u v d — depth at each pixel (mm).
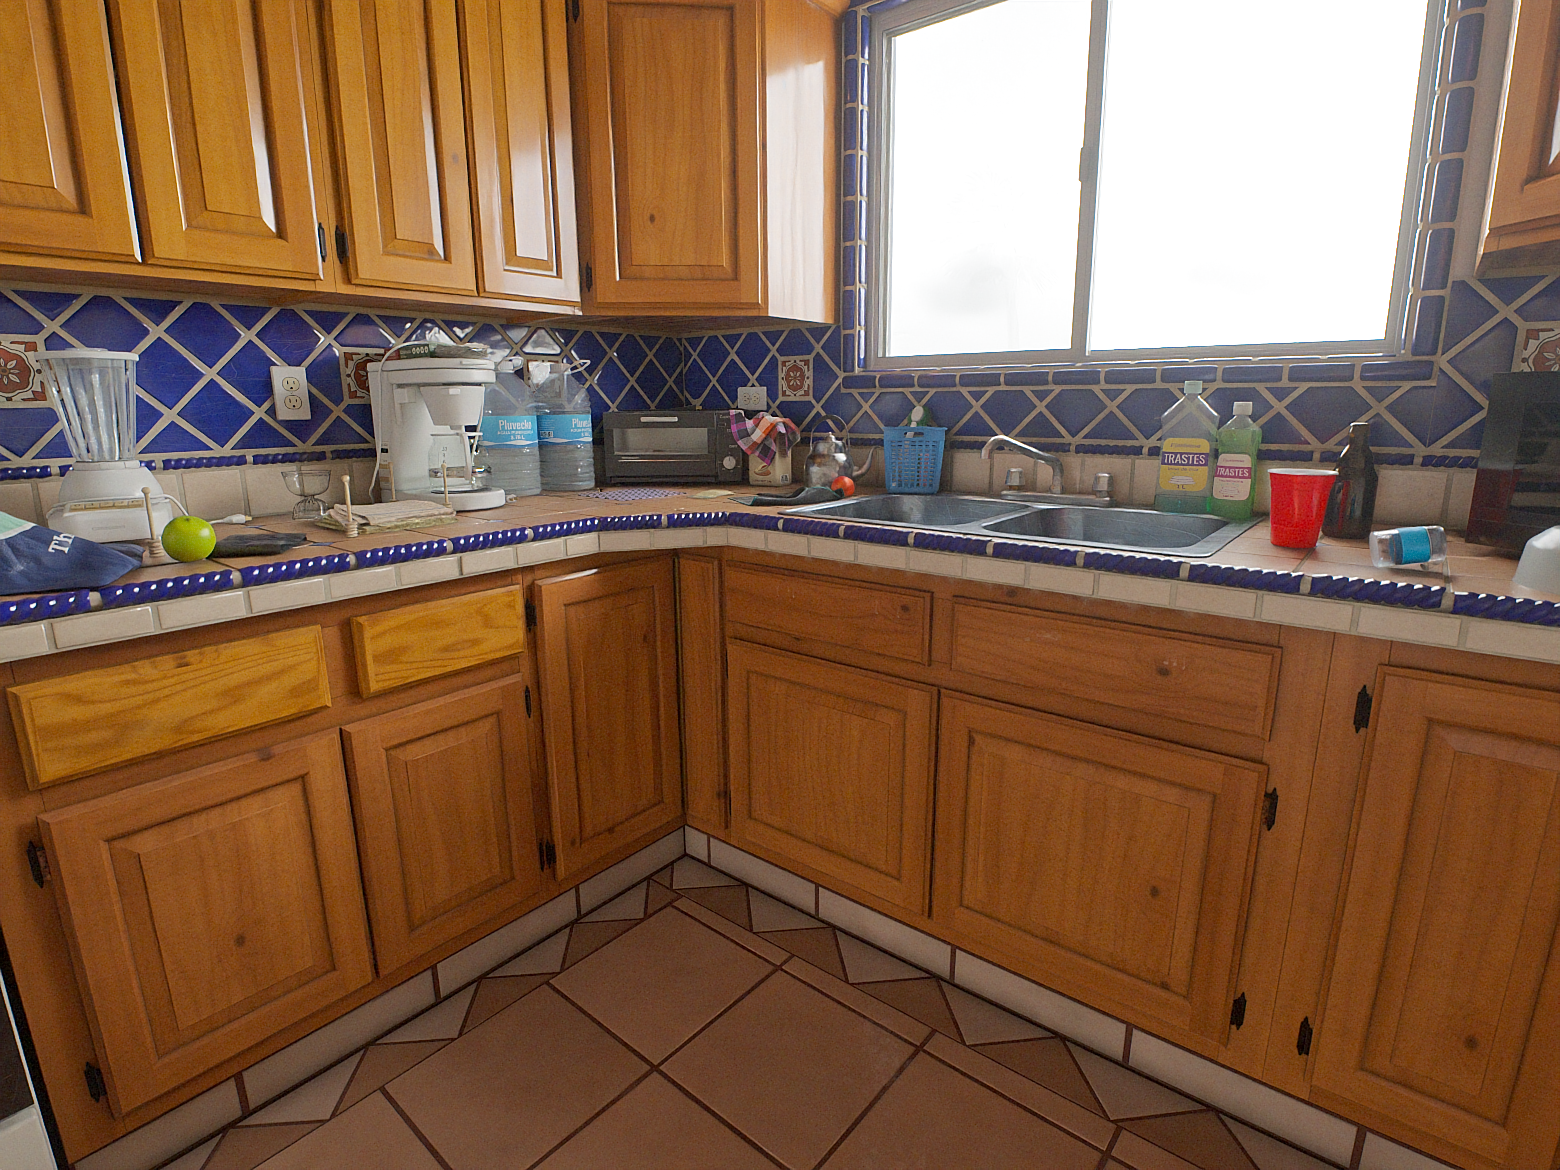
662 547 1673
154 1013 1139
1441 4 1355
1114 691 1251
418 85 1530
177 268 1290
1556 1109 977
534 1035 1463
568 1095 1333
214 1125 1248
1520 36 1038
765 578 1678
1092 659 1265
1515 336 1336
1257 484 1625
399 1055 1415
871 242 2147
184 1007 1164
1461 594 946
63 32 1125
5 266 1213
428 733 1418
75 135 1155
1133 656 1223
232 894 1198
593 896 1827
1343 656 1064
